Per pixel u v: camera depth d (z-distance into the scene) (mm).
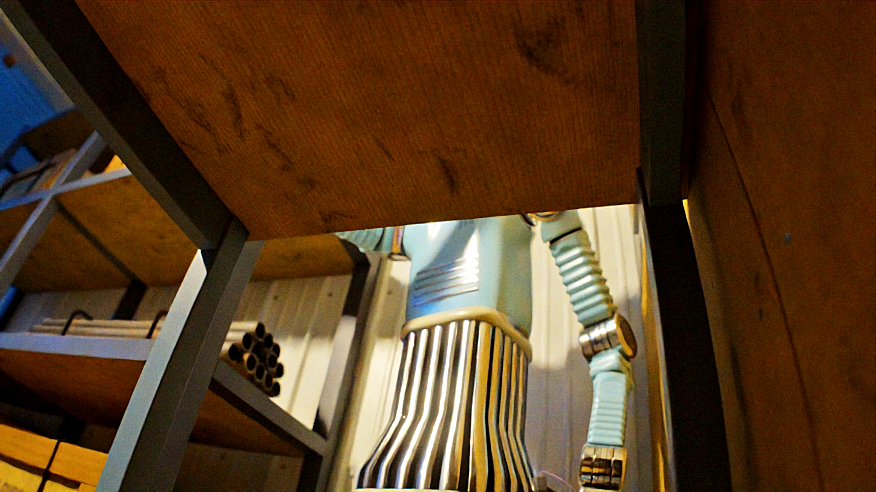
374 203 608
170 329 556
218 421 1190
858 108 157
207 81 492
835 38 165
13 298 2324
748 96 290
